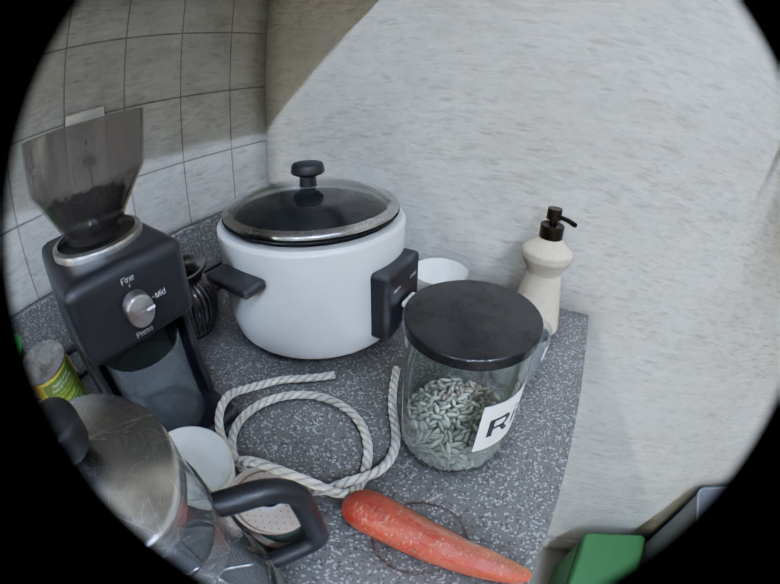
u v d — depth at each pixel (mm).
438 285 305
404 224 438
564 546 739
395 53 519
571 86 430
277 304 367
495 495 256
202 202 576
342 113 594
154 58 409
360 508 210
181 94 480
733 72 302
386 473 281
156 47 404
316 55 577
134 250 222
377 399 370
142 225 267
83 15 259
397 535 194
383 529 198
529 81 453
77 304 166
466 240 574
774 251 336
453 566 174
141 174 448
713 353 430
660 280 452
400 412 354
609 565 493
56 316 314
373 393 378
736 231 369
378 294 395
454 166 543
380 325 409
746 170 337
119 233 248
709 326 426
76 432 70
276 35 597
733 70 301
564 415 341
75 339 203
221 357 404
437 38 485
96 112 342
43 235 296
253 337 405
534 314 267
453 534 197
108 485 71
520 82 459
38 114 250
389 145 577
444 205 571
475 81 485
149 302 218
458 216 567
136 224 251
